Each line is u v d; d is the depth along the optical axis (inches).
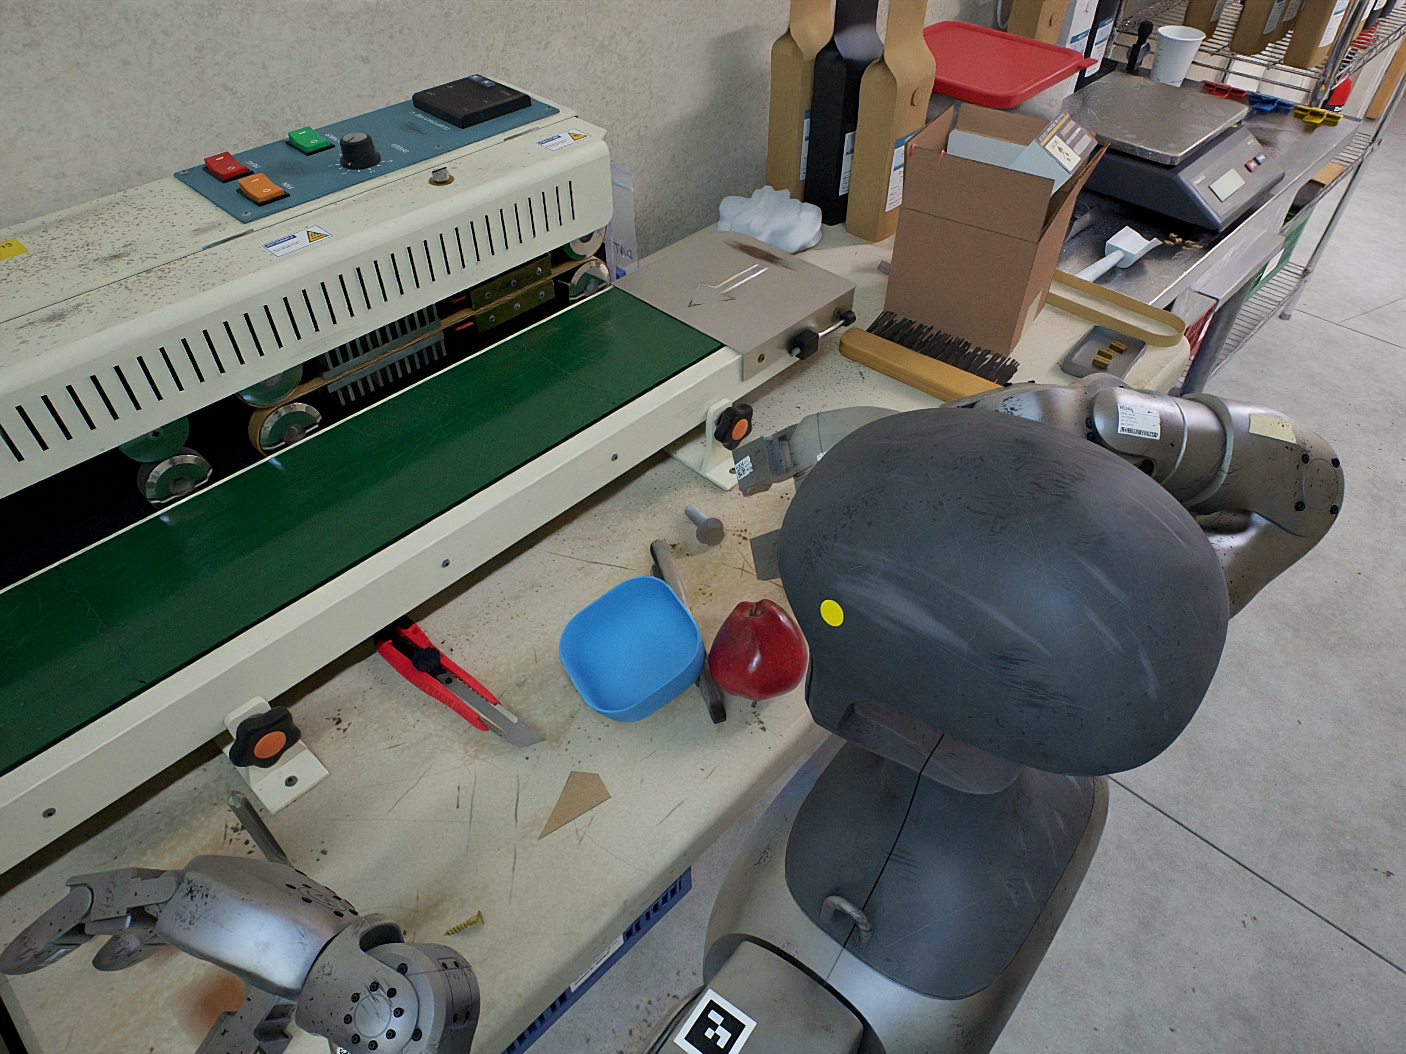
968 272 39.18
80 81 27.50
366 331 28.83
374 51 33.39
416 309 29.78
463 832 24.82
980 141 39.35
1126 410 19.13
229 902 16.51
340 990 15.88
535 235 31.91
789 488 34.66
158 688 22.71
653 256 47.18
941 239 38.96
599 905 23.43
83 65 27.36
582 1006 55.17
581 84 40.70
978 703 10.51
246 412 30.11
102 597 24.75
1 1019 34.16
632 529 33.08
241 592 24.89
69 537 27.89
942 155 36.71
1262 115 66.00
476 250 33.59
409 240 28.35
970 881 14.26
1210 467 19.98
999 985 14.36
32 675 22.93
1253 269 58.39
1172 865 61.54
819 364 40.41
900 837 14.66
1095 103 56.99
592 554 32.19
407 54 34.33
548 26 38.07
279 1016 17.48
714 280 36.57
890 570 10.73
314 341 27.69
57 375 22.98
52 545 27.63
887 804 14.83
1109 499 10.45
